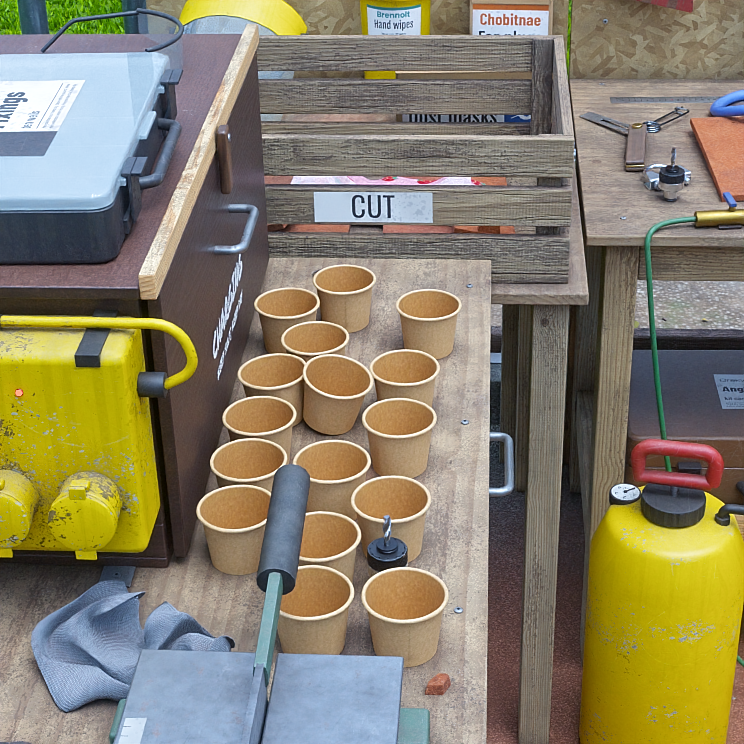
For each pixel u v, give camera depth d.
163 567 1.469
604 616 2.251
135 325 1.294
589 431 2.801
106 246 1.334
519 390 2.932
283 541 1.288
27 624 1.404
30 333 1.304
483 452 1.625
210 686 1.217
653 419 2.559
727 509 2.199
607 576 2.217
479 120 2.412
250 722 1.132
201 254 1.517
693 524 2.201
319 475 1.556
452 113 2.352
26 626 1.401
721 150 2.368
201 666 1.237
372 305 1.907
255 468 1.563
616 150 2.432
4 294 1.317
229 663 1.240
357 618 1.401
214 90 1.700
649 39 2.667
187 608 1.418
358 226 2.184
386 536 1.404
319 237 2.042
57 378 1.283
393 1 2.518
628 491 2.274
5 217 1.321
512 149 1.962
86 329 1.305
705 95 2.626
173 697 1.207
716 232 2.174
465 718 1.288
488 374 1.760
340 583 1.365
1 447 1.321
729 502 2.567
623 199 2.275
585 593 2.538
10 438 1.316
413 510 1.493
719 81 2.682
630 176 2.345
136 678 1.227
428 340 1.774
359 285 1.878
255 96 1.851
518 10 2.509
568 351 2.996
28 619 1.410
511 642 2.668
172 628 1.326
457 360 1.789
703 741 2.320
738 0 2.623
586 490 2.645
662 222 2.178
